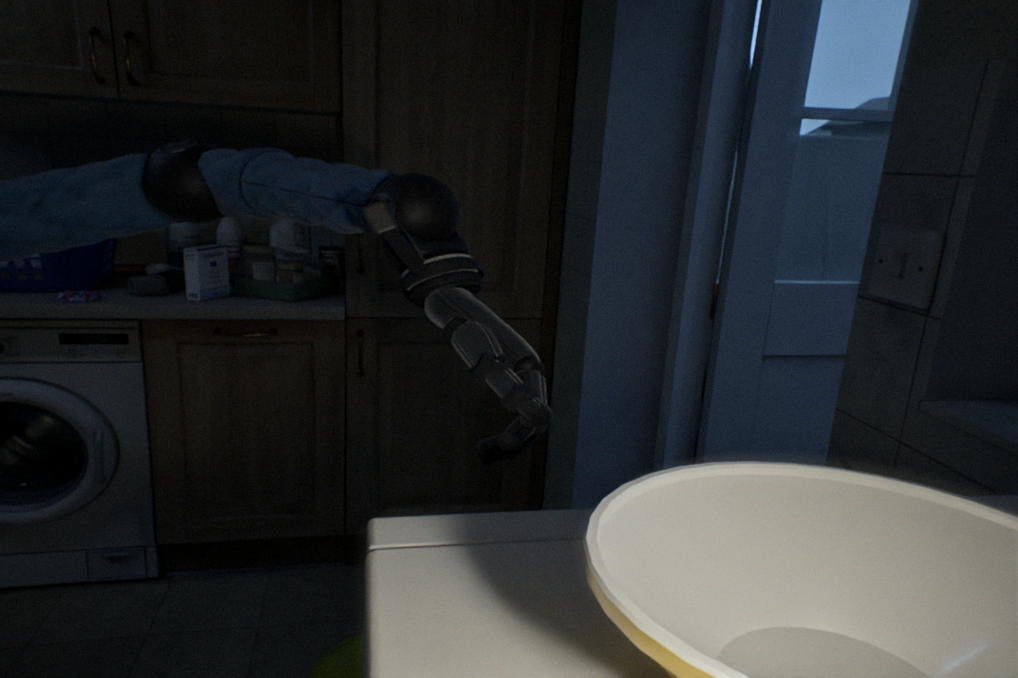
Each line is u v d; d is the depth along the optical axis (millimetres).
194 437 2077
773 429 1951
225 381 2044
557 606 285
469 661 253
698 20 1713
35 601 2108
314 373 2081
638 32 1698
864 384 862
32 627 2001
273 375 2061
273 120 2417
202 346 2013
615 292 1863
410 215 618
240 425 2085
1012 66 688
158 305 1926
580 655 258
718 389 1877
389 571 304
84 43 1995
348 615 2085
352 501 2205
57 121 2320
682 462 1976
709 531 276
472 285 622
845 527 281
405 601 284
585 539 228
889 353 823
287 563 2297
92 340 1985
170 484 2099
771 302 1834
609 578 207
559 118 1996
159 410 2035
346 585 2224
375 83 1896
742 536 279
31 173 2348
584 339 1897
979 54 713
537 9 1910
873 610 265
